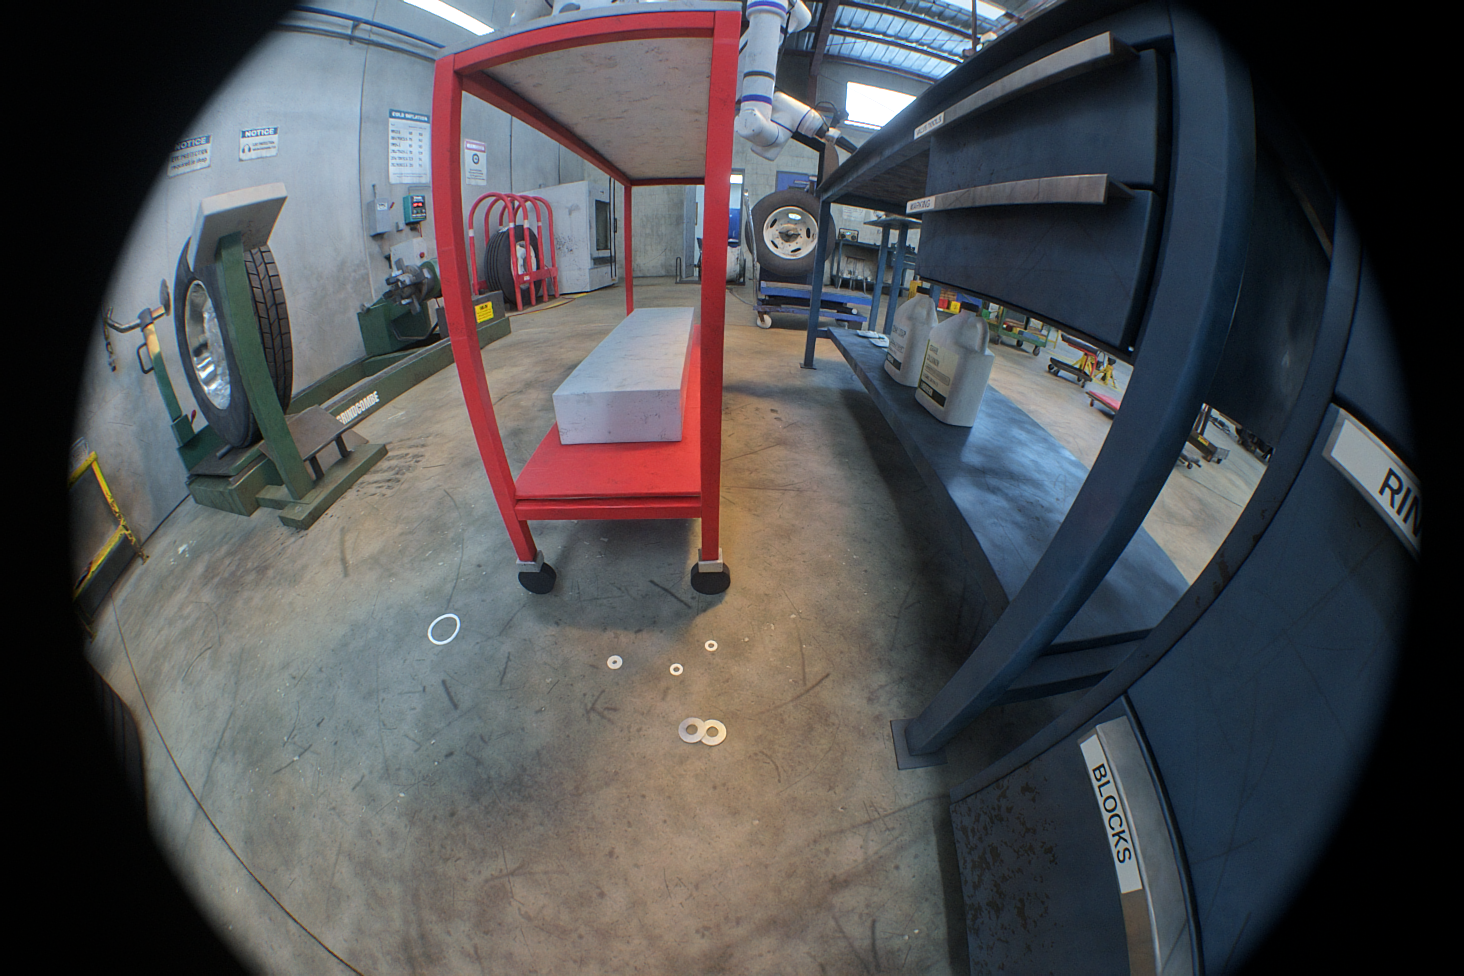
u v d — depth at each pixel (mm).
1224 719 85
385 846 260
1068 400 2129
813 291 1610
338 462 933
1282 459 73
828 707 535
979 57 188
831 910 303
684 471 615
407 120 1528
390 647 517
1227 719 83
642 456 647
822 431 1266
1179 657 130
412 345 2394
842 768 459
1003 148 250
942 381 830
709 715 519
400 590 622
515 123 2996
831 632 647
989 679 325
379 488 897
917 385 960
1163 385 146
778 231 3791
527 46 176
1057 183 171
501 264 3188
